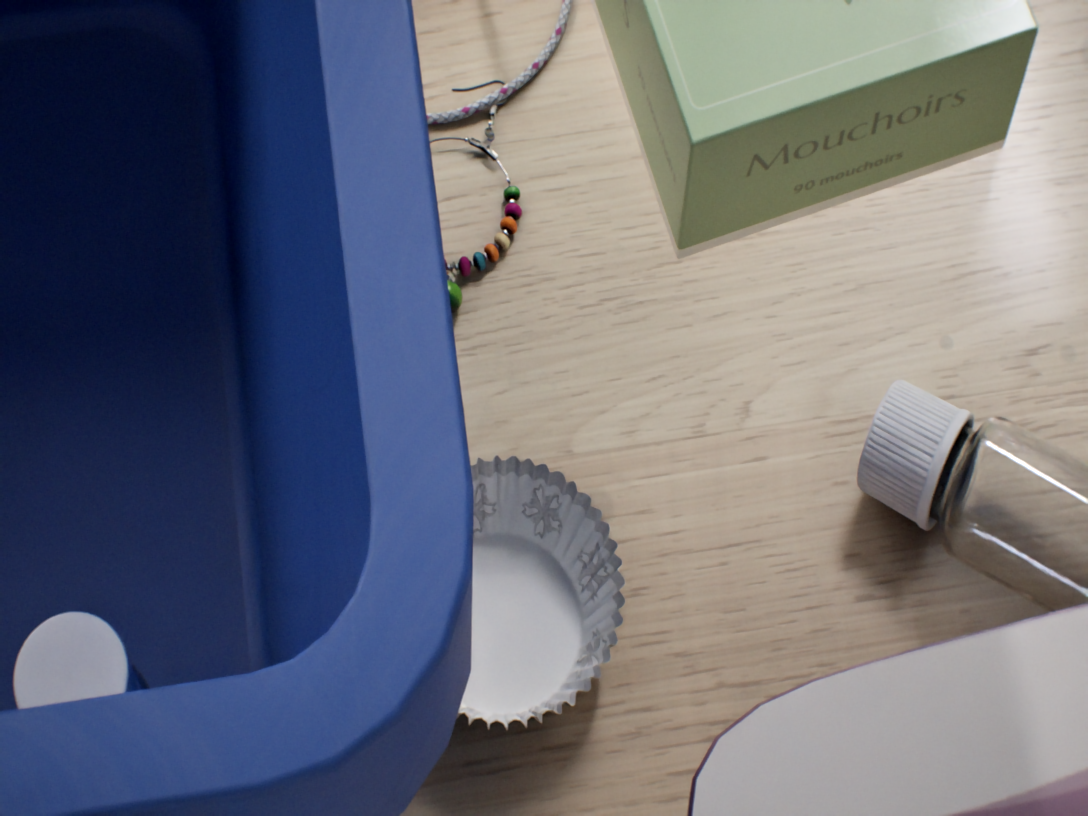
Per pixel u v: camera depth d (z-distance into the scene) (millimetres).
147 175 899
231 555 852
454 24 927
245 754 538
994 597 857
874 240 902
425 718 560
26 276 885
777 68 852
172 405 870
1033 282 897
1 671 837
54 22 918
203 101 909
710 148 847
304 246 657
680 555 860
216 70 906
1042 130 918
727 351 886
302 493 703
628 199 905
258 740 539
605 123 915
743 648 849
